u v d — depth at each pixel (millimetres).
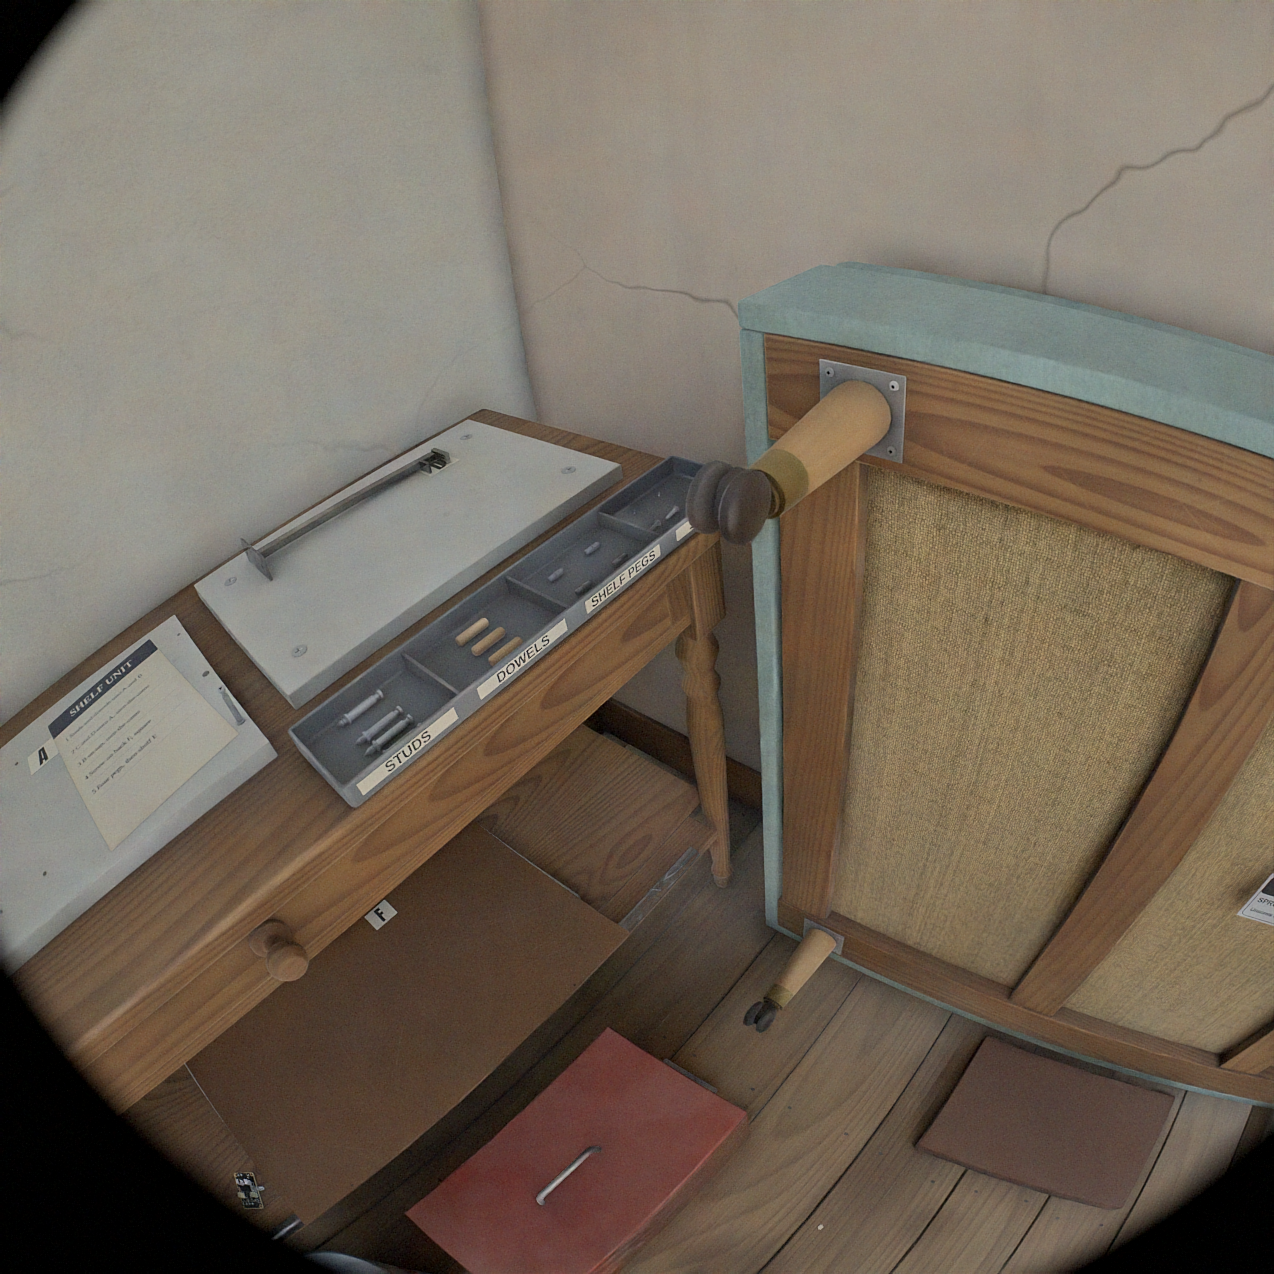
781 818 852
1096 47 410
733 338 777
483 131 811
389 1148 536
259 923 362
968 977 810
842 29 525
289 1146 509
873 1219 599
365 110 671
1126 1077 692
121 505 582
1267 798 446
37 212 406
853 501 554
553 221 841
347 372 779
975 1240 537
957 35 472
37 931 281
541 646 533
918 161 558
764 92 602
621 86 684
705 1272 550
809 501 580
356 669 536
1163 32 368
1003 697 579
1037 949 713
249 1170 482
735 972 961
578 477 725
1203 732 446
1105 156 458
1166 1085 657
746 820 1198
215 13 469
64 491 520
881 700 670
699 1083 727
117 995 274
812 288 537
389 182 736
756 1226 610
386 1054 644
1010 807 634
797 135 610
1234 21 323
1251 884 485
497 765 572
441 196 801
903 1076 784
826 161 608
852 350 486
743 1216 625
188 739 448
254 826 405
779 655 700
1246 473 350
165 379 592
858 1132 719
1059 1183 561
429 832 524
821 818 791
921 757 675
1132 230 476
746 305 518
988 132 507
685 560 649
